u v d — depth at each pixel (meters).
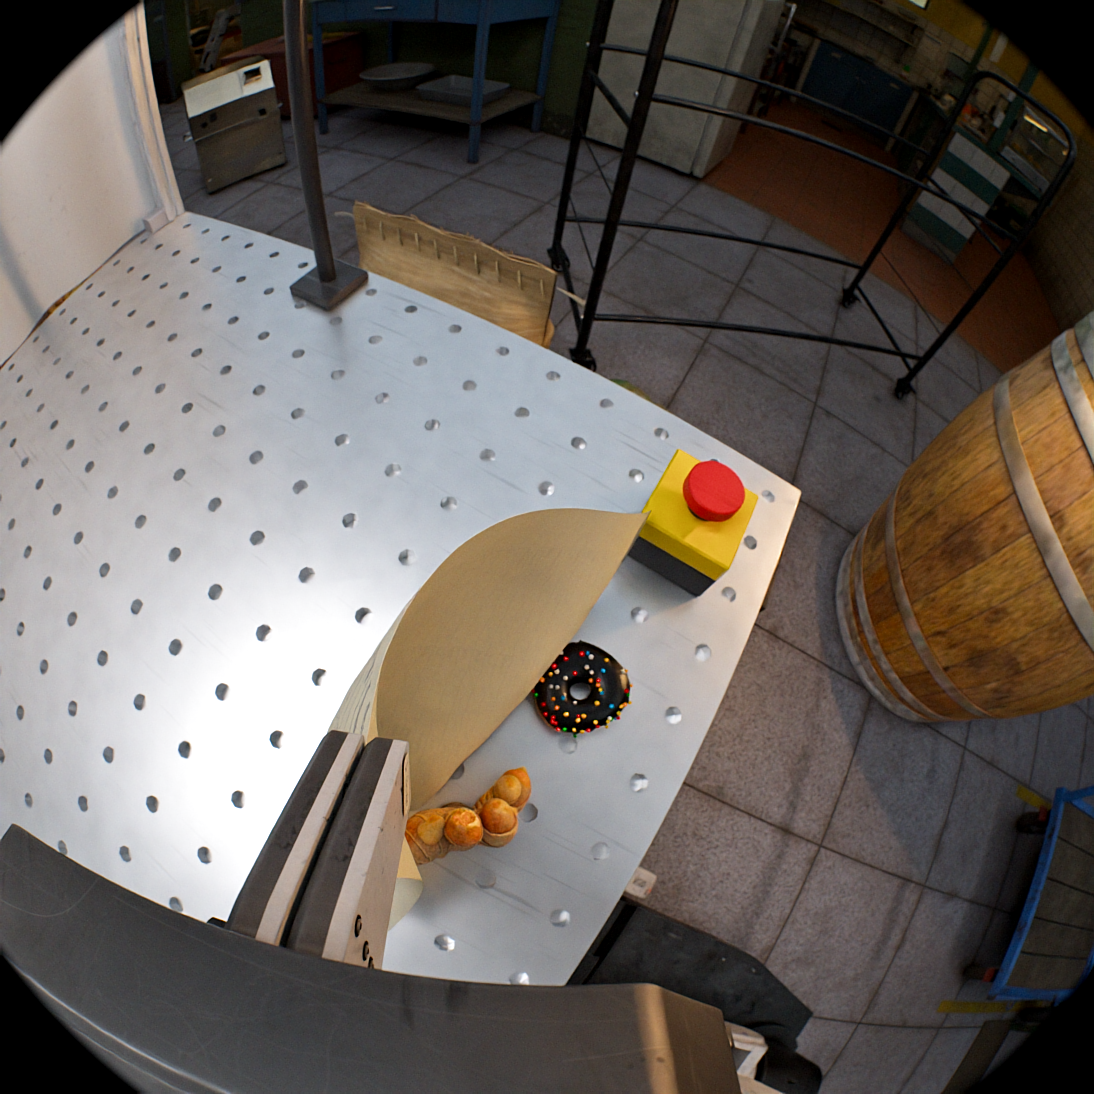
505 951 0.266
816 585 1.245
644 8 1.389
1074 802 0.832
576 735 0.321
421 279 0.810
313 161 0.337
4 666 0.269
